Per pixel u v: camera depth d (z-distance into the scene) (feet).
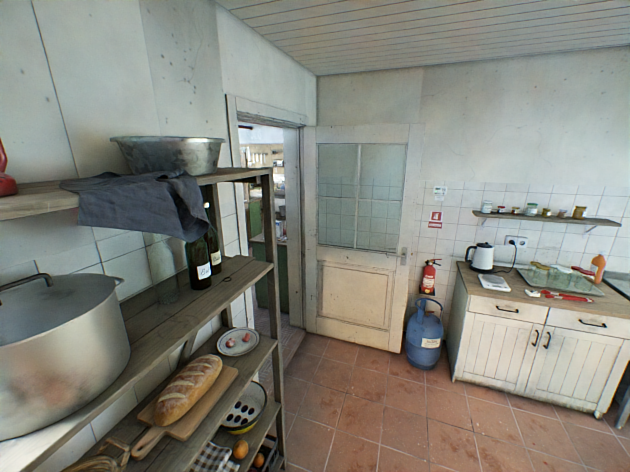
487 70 6.568
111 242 2.838
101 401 1.811
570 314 5.826
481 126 6.927
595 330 5.753
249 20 4.487
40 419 1.613
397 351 8.283
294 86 6.617
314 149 7.362
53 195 1.577
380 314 8.137
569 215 6.836
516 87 6.475
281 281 9.996
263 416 4.562
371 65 6.974
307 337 9.044
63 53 2.321
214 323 4.609
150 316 2.719
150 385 3.479
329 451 5.658
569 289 6.398
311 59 6.483
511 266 7.618
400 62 6.739
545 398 6.712
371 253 7.661
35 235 2.269
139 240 3.134
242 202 4.965
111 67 2.687
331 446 5.752
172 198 2.199
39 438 1.584
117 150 2.818
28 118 2.158
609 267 6.863
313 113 7.995
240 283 3.375
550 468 5.361
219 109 4.206
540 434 5.991
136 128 2.986
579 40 5.389
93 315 1.769
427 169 7.638
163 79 3.246
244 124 22.785
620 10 4.222
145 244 3.214
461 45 5.620
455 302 7.914
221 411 3.193
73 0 2.352
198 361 3.470
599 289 6.410
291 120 6.558
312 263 8.419
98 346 1.814
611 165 6.298
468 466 5.392
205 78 3.872
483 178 7.239
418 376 7.499
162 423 2.920
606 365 5.893
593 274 6.158
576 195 6.674
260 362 3.917
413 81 7.150
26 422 1.580
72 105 2.416
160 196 2.015
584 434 5.993
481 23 4.628
